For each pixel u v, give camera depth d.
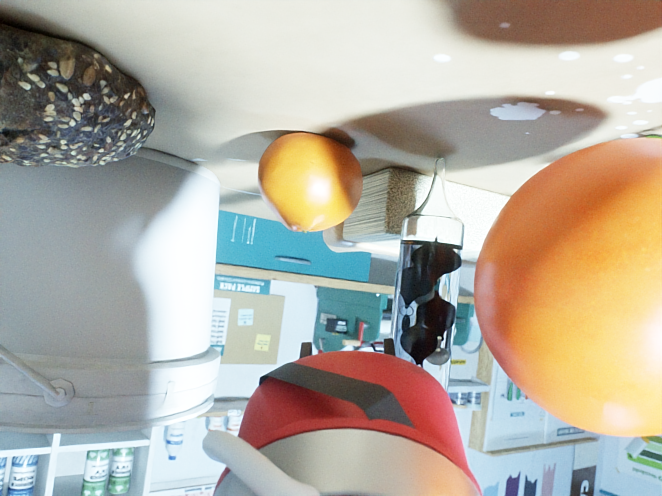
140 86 0.233
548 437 3.916
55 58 0.189
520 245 0.163
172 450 2.255
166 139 0.345
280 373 0.174
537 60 0.169
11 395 0.328
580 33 0.150
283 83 0.218
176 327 0.397
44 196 0.350
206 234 0.430
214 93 0.242
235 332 2.544
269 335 2.655
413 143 0.282
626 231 0.143
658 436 4.403
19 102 0.194
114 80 0.209
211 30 0.177
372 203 0.353
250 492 0.122
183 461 2.431
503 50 0.165
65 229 0.350
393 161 0.327
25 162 0.228
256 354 2.616
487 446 3.522
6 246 0.346
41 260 0.346
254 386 2.631
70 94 0.197
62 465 2.122
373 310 2.435
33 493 1.746
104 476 1.746
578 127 0.225
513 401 3.647
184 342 0.405
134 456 1.888
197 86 0.235
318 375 0.163
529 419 3.792
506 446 3.645
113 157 0.253
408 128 0.257
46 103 0.196
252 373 2.621
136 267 0.370
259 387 0.184
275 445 0.132
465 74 0.187
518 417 3.689
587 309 0.146
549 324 0.153
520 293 0.160
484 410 3.549
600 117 0.211
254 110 0.259
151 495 2.320
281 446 0.131
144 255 0.374
